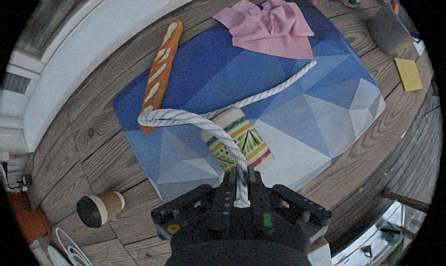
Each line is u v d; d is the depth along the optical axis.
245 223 0.094
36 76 0.258
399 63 0.243
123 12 0.266
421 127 0.928
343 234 1.039
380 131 0.257
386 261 0.901
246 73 0.293
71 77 0.286
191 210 0.120
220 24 0.303
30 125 0.302
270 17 0.256
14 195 0.291
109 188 0.319
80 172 0.332
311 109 0.277
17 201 0.296
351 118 0.266
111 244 0.315
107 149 0.322
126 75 0.325
